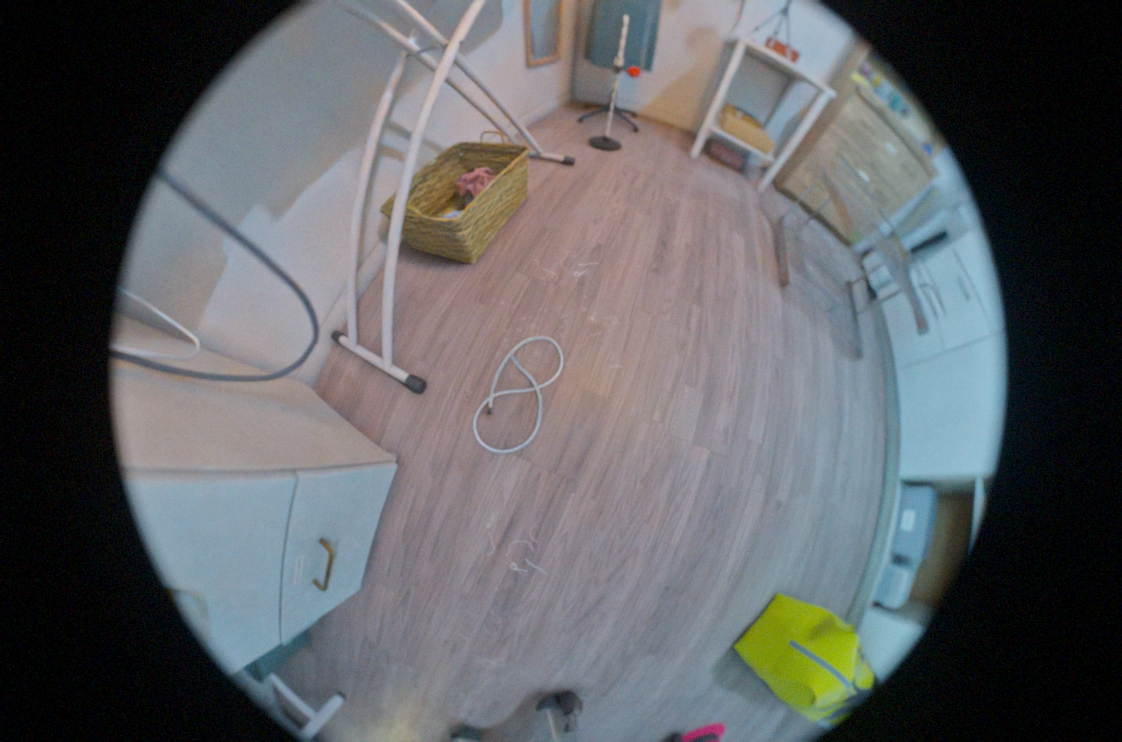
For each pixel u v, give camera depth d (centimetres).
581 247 69.7
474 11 15.4
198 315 16.3
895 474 42.1
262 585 10.8
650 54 57.6
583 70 93.3
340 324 59.6
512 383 57.5
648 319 63.3
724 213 80.6
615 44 54.6
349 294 48.2
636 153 91.0
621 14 38.3
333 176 35.7
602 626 40.5
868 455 51.3
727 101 77.3
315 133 24.1
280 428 24.5
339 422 44.4
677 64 69.4
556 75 86.6
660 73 79.6
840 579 36.8
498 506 49.4
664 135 102.5
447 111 53.8
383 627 36.0
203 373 11.7
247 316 29.0
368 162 34.0
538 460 52.7
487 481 51.0
